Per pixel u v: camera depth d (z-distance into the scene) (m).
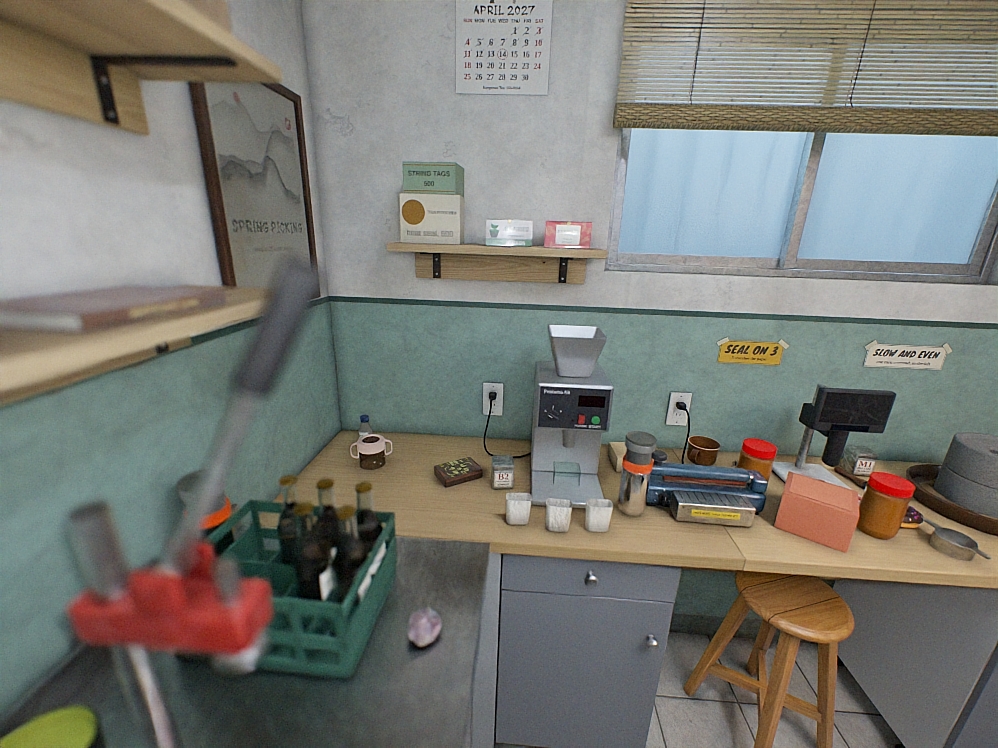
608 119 1.212
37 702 0.582
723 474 1.148
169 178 0.774
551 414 1.126
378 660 0.699
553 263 1.329
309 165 1.257
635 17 1.184
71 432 0.626
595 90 1.193
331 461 1.349
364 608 0.700
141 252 0.725
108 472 0.685
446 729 0.605
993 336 1.328
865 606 1.492
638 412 1.480
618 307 1.374
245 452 1.027
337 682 0.663
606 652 1.154
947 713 1.198
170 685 0.650
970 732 1.160
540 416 1.145
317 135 1.273
